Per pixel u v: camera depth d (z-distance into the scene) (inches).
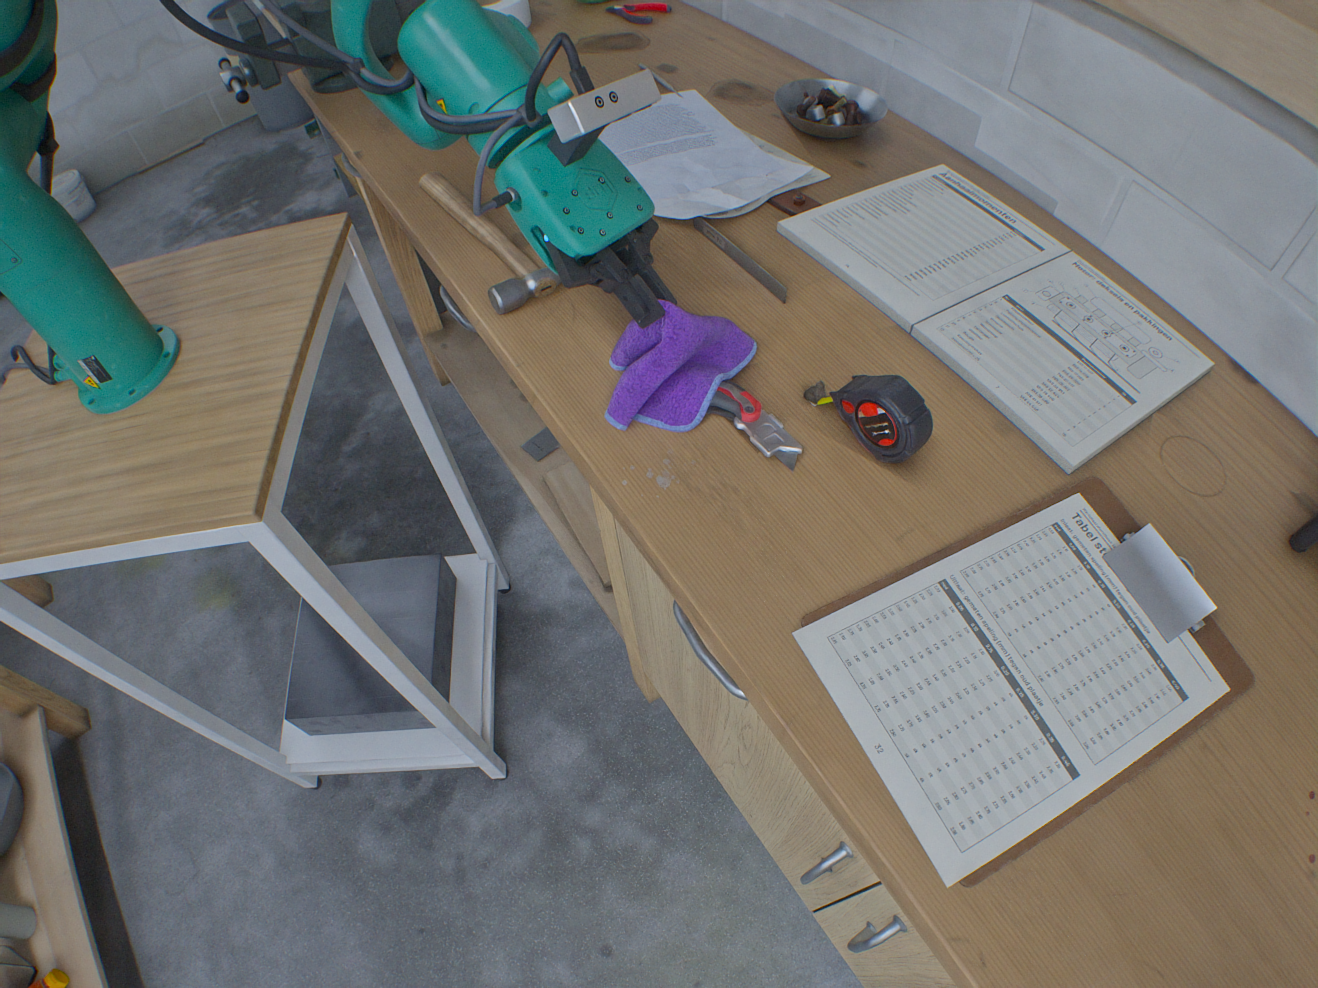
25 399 25.30
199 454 23.20
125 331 22.97
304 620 50.26
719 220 29.57
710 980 48.89
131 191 98.54
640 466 23.67
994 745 19.34
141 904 50.57
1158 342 25.83
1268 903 17.21
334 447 69.86
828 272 27.92
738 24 39.94
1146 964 16.78
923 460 23.68
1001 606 21.15
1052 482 23.31
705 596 21.60
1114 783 18.81
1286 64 17.00
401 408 71.75
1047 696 19.91
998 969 16.98
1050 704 19.80
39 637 27.75
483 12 17.44
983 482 23.30
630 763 55.74
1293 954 16.54
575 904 51.28
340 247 28.69
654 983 48.85
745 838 53.18
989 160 31.69
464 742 45.78
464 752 47.77
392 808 54.32
